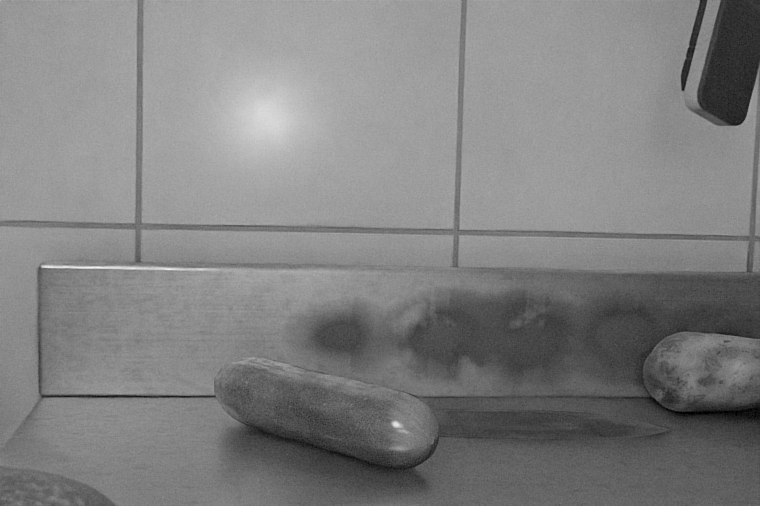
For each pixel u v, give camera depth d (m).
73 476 0.503
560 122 0.706
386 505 0.477
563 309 0.684
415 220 0.702
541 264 0.714
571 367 0.688
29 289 0.679
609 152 0.712
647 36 0.707
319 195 0.693
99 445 0.555
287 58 0.682
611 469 0.540
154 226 0.683
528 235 0.711
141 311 0.654
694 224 0.723
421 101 0.695
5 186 0.671
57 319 0.649
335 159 0.692
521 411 0.653
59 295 0.648
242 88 0.681
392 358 0.675
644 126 0.713
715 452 0.575
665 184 0.718
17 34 0.662
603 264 0.719
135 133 0.676
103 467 0.518
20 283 0.678
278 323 0.664
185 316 0.657
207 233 0.688
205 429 0.592
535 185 0.708
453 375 0.680
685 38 0.710
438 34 0.691
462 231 0.706
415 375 0.677
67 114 0.671
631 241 0.720
